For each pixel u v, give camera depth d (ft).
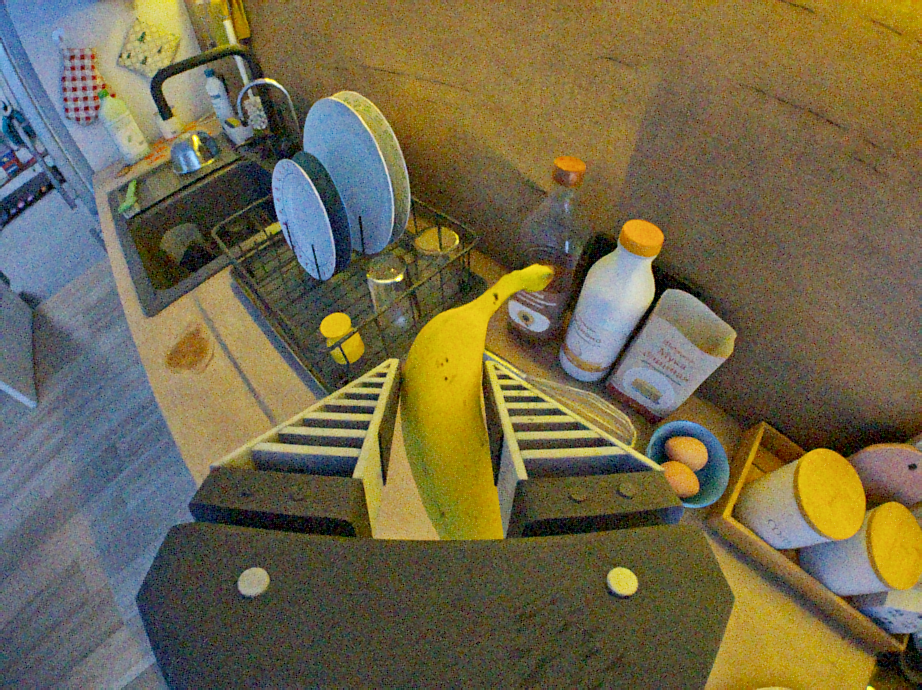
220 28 2.306
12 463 3.815
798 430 1.290
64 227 7.784
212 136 3.461
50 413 4.433
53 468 3.893
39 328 5.534
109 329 5.520
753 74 0.757
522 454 0.310
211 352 1.784
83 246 7.132
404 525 1.317
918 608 0.660
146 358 1.753
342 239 1.823
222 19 2.218
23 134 2.490
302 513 0.231
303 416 0.347
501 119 1.476
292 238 1.978
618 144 1.194
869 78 0.548
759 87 0.767
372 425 0.340
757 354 1.269
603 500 0.257
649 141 1.107
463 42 1.329
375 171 1.673
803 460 1.007
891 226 0.693
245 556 0.182
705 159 1.009
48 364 5.013
